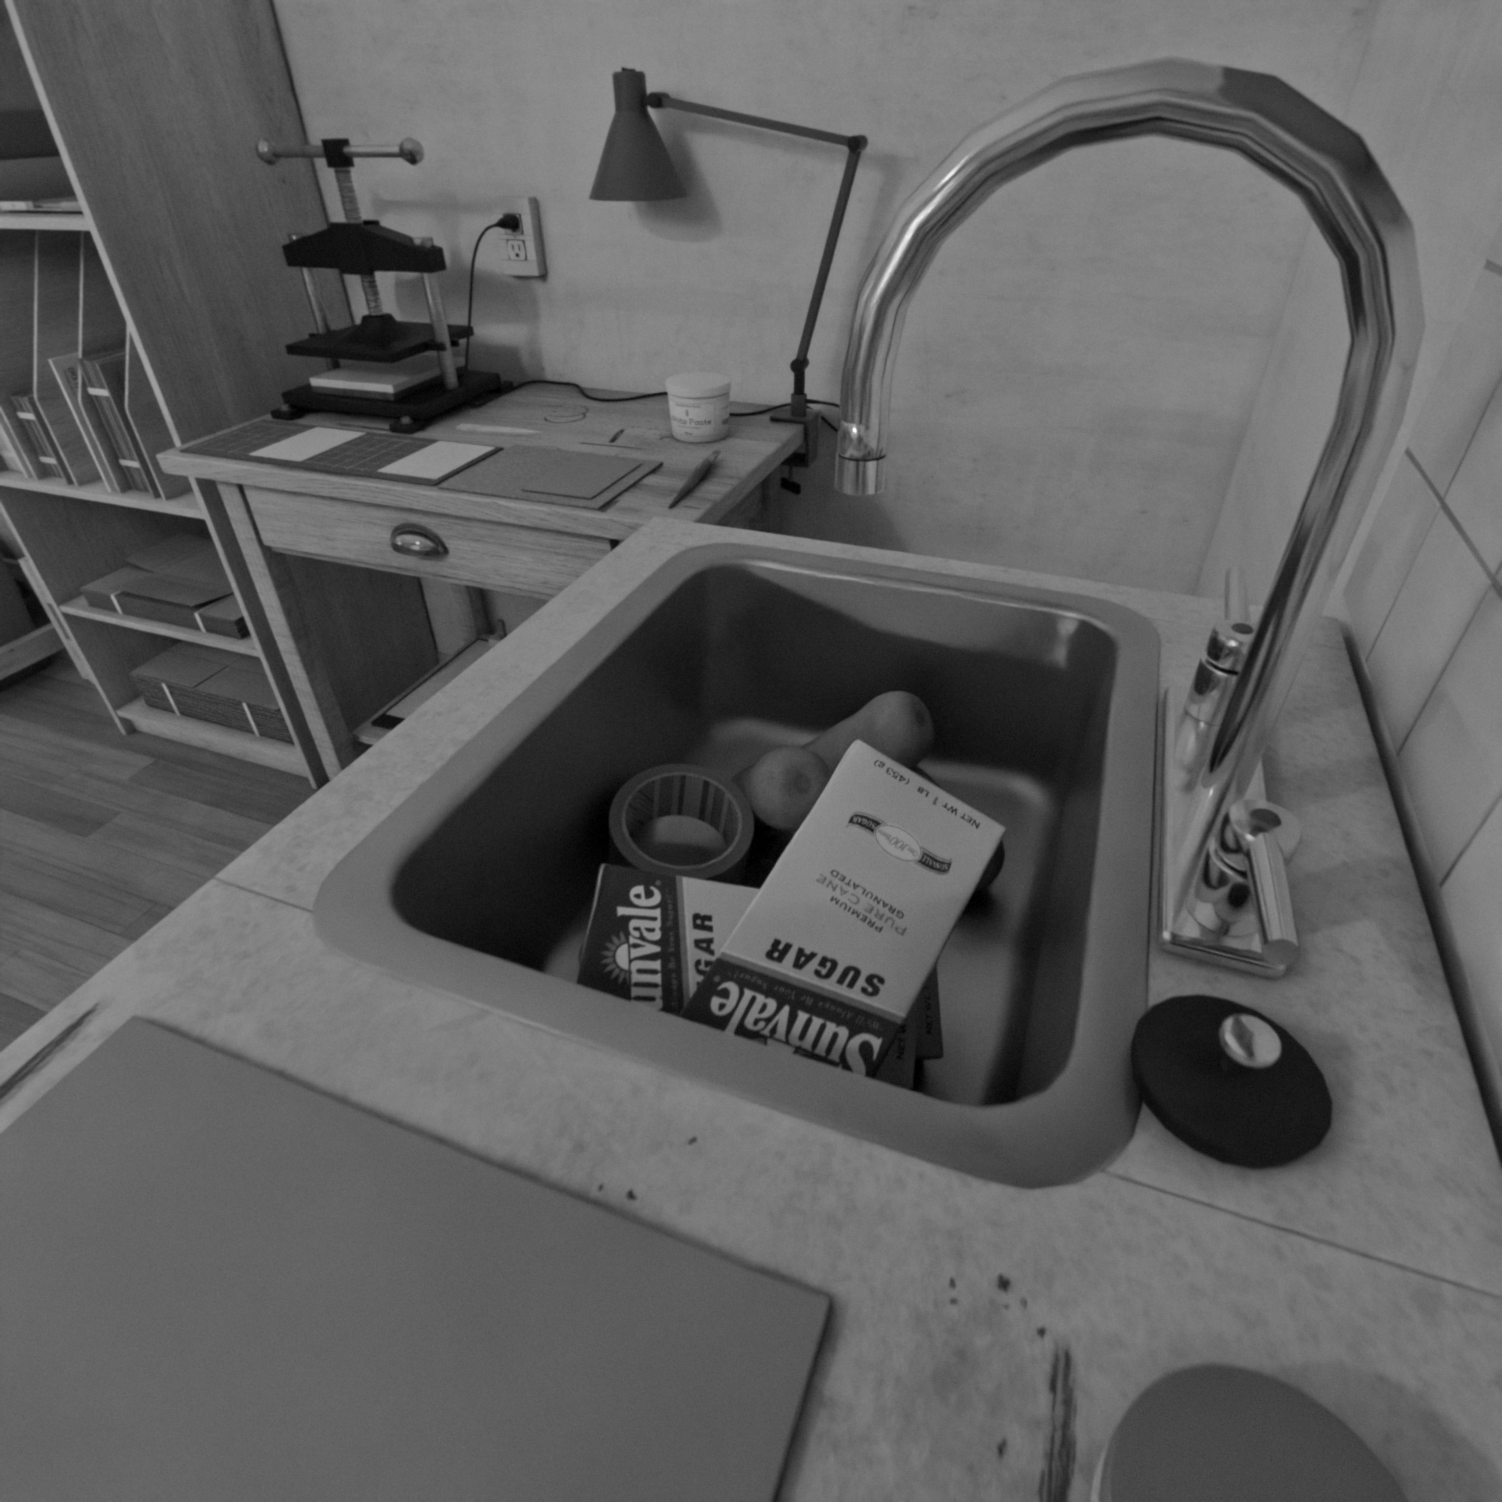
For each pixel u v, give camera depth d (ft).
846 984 1.327
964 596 2.167
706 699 2.508
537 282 5.032
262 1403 0.809
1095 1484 0.745
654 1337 0.853
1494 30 1.910
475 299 5.230
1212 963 1.227
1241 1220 0.952
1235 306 3.919
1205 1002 1.134
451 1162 0.998
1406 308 0.990
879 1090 1.078
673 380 4.319
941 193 1.087
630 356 5.092
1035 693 2.235
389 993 1.210
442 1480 0.763
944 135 3.943
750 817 2.024
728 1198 0.980
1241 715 1.340
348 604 6.093
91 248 4.782
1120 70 0.973
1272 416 3.576
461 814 1.554
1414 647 1.636
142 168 4.221
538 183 4.707
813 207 4.303
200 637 5.685
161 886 5.435
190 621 5.735
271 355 5.105
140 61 4.101
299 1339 0.852
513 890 1.755
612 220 4.683
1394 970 1.223
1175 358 4.120
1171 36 3.481
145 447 4.937
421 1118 1.059
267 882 1.384
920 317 4.419
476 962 1.244
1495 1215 0.950
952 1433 0.801
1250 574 3.332
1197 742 1.593
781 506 5.301
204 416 4.801
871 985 1.331
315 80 4.812
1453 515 1.601
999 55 3.710
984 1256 0.926
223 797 6.134
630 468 4.025
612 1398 0.812
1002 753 2.364
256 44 4.607
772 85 4.068
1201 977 1.218
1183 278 3.929
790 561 2.302
